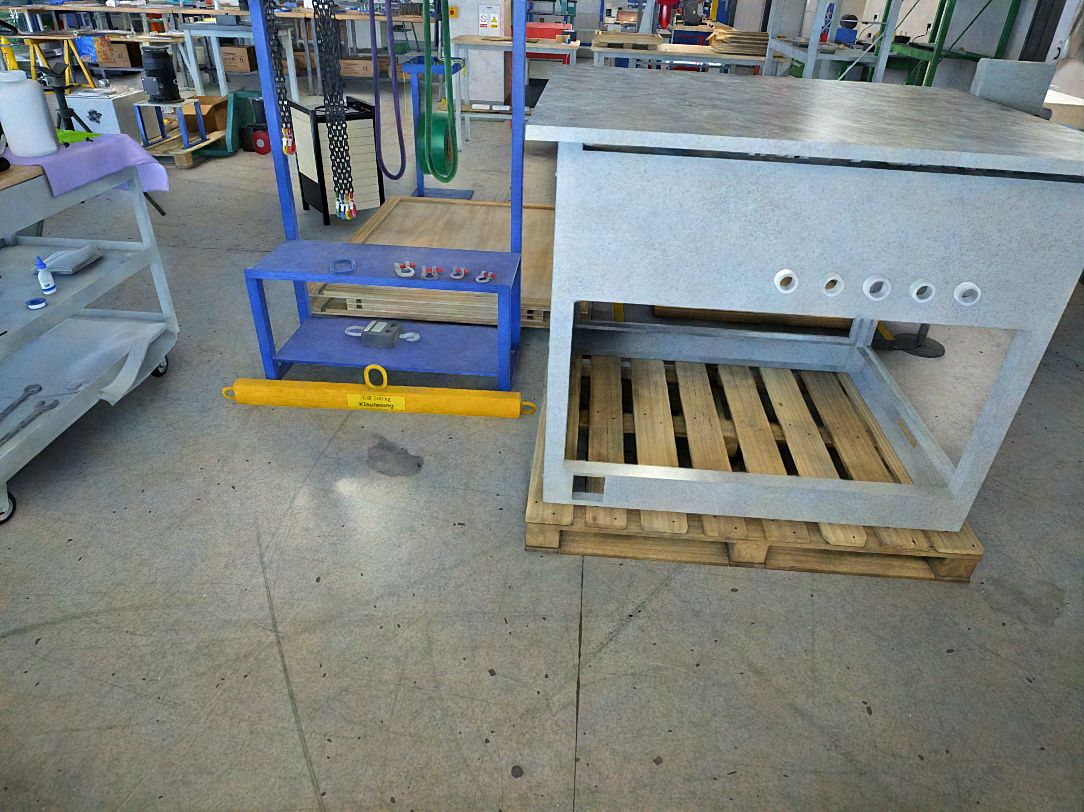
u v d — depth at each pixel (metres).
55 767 1.311
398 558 1.824
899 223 1.398
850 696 1.522
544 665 1.562
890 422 2.257
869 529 1.839
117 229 3.879
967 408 2.590
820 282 1.469
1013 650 1.642
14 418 1.963
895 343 2.896
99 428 2.259
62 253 2.268
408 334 2.601
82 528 1.865
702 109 1.527
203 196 4.461
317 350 2.536
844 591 1.786
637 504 1.841
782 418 2.257
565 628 1.653
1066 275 1.431
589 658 1.583
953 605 1.758
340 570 1.780
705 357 2.588
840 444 2.144
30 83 1.829
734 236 1.437
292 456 2.176
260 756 1.353
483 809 1.287
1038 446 2.391
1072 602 1.779
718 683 1.539
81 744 1.353
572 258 1.486
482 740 1.404
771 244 1.440
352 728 1.413
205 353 2.711
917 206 1.377
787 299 1.503
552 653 1.591
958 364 2.891
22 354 2.264
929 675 1.575
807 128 1.389
